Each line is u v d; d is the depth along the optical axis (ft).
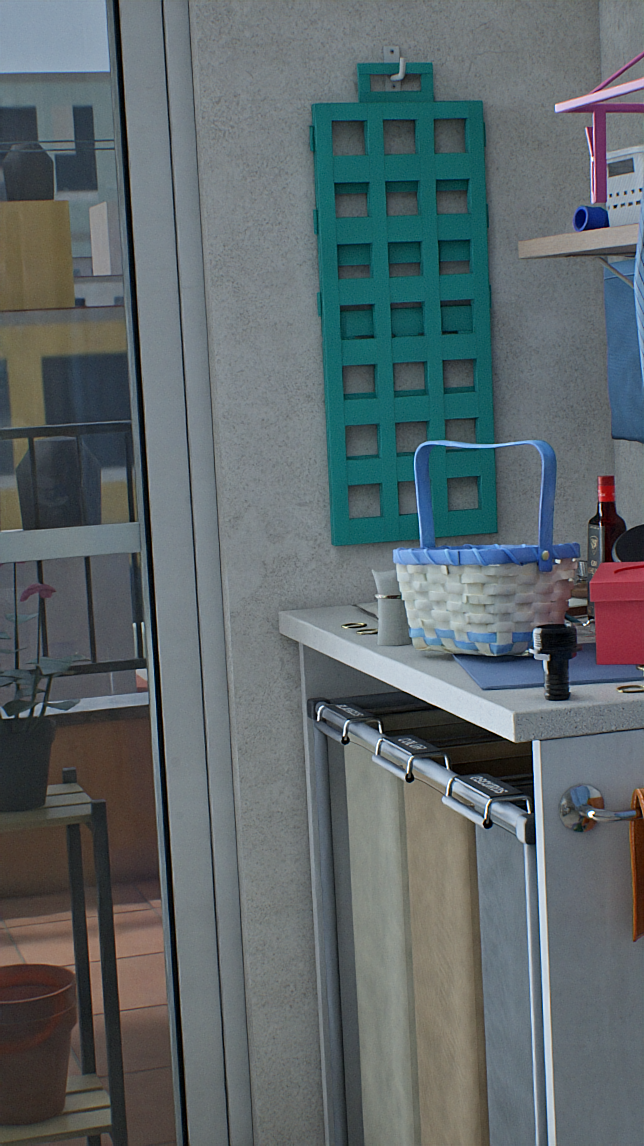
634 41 8.677
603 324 9.131
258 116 8.577
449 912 7.560
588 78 8.997
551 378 9.082
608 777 6.357
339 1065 8.873
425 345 8.821
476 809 7.165
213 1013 9.042
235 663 8.777
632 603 6.876
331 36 8.636
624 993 6.446
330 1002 8.843
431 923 7.790
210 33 8.483
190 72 8.580
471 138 8.776
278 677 8.840
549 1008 6.379
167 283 8.667
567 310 9.073
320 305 8.689
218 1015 9.050
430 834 7.713
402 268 8.828
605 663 6.920
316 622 8.383
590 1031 6.424
